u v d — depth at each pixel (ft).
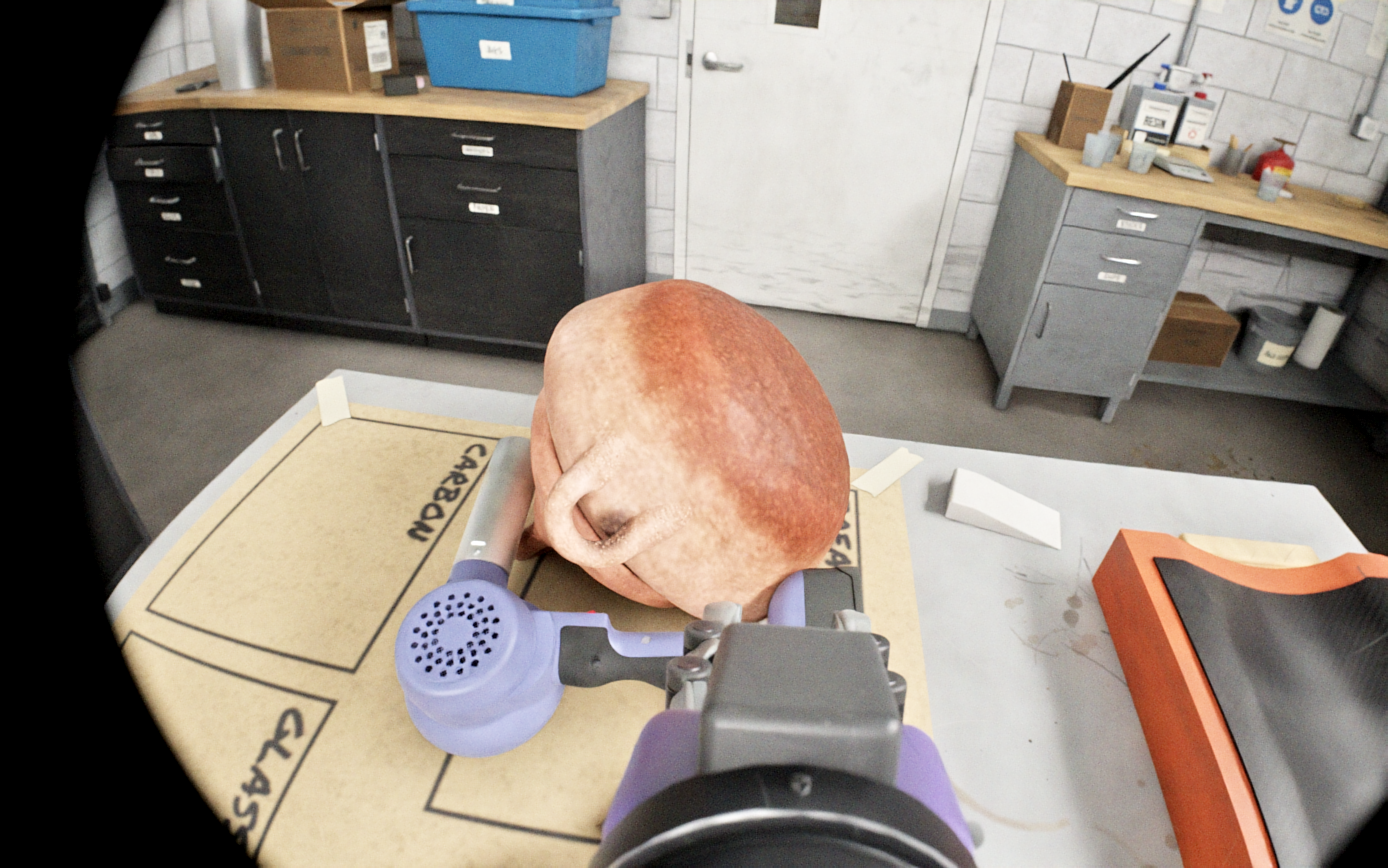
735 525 1.054
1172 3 7.010
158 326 7.118
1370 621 1.356
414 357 7.265
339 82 5.874
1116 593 1.496
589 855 0.973
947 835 0.296
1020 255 7.407
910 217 8.613
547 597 1.405
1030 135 7.738
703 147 8.258
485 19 6.013
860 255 8.935
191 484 5.095
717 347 1.123
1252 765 1.004
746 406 1.085
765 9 7.360
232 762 0.960
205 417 5.867
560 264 6.635
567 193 6.227
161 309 7.366
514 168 6.113
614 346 1.107
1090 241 6.535
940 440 7.079
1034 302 6.934
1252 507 1.963
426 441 1.790
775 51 7.605
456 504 1.603
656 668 1.057
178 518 1.405
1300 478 7.200
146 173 6.092
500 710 0.982
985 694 1.325
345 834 0.918
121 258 7.253
